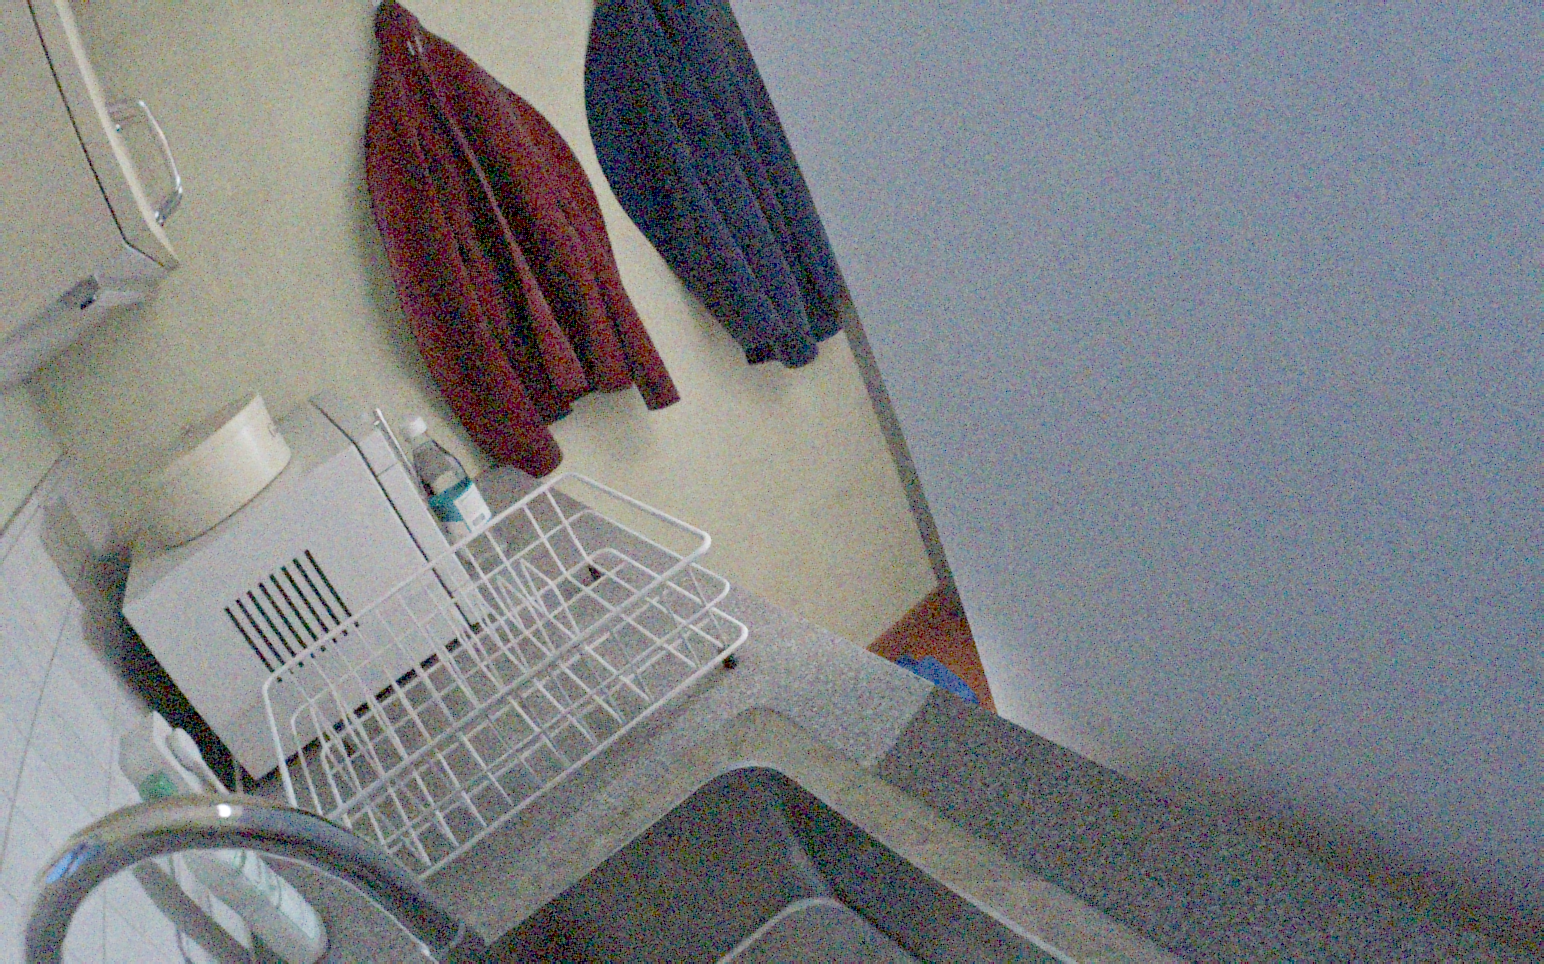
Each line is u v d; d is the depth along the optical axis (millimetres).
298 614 930
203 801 290
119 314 1143
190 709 1057
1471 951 330
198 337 1224
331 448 959
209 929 642
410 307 1356
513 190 1380
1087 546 564
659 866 703
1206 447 439
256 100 1187
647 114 1479
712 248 1527
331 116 1261
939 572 2136
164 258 786
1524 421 275
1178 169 359
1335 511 388
